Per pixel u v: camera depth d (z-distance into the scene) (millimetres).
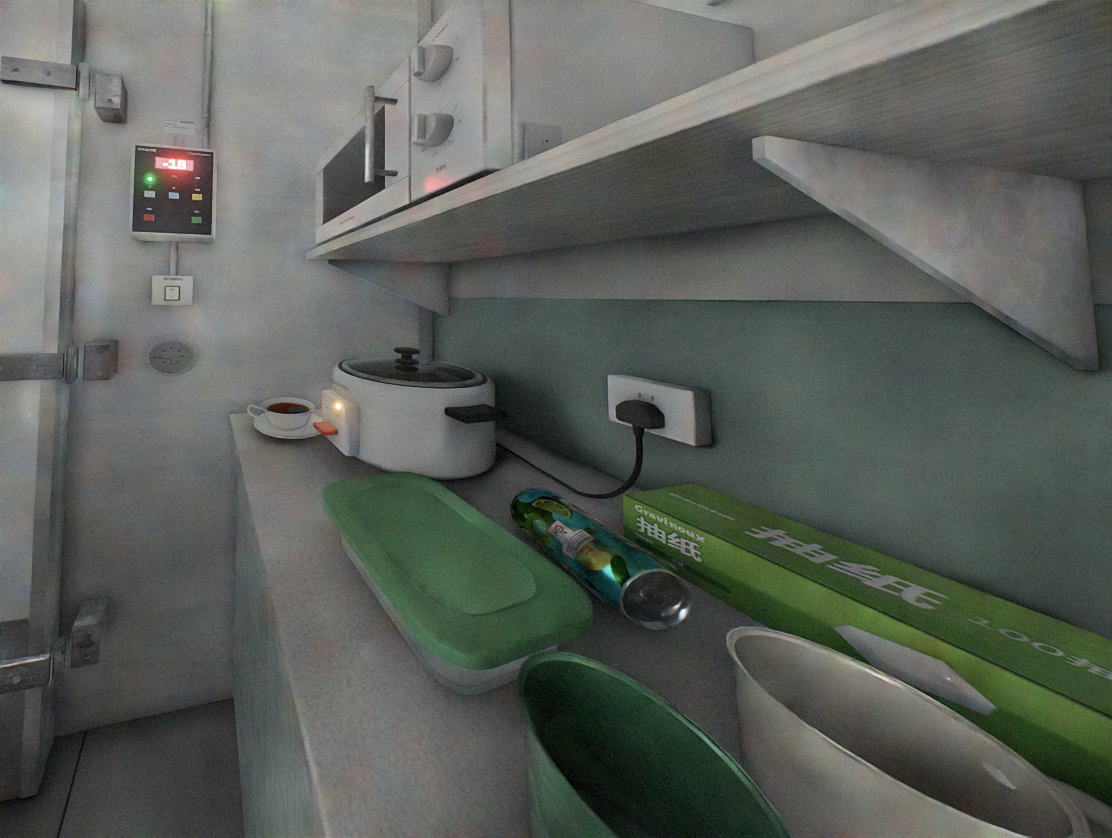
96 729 687
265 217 802
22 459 609
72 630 633
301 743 200
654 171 224
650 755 163
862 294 311
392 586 245
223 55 798
